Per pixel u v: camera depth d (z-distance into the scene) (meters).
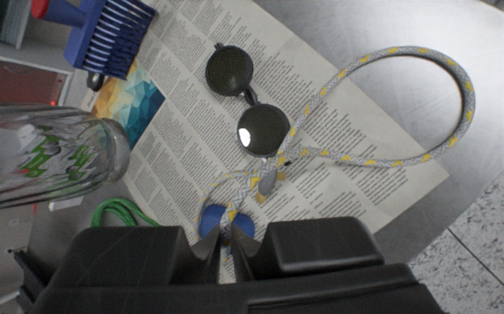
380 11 0.177
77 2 1.442
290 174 0.220
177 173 0.279
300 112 0.212
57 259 0.445
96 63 0.258
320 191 0.208
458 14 0.154
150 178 0.300
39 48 1.324
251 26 0.227
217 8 0.243
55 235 0.440
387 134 0.182
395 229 0.183
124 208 0.323
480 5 0.147
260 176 0.135
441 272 0.872
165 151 0.285
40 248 0.482
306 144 0.212
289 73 0.214
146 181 0.303
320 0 0.197
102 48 0.252
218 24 0.244
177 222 0.284
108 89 0.331
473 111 0.150
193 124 0.264
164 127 0.284
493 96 0.148
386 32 0.177
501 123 0.147
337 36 0.194
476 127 0.154
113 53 0.268
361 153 0.192
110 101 0.330
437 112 0.165
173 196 0.284
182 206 0.278
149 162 0.299
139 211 0.307
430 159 0.164
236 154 0.243
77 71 0.369
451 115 0.161
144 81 0.296
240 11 0.231
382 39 0.178
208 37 0.250
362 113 0.189
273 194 0.228
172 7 0.270
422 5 0.164
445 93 0.162
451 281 0.856
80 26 0.224
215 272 0.098
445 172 0.165
